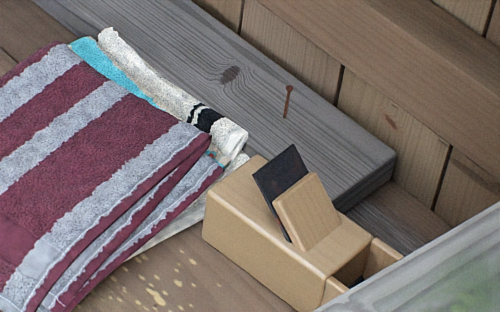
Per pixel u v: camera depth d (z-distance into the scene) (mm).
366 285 792
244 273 1122
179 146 1146
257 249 1092
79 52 1222
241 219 1087
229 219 1098
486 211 840
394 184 1206
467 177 1148
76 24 1283
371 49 1087
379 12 1063
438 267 806
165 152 1141
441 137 1076
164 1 1288
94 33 1268
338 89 1222
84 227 1080
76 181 1110
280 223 1068
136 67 1217
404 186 1213
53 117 1156
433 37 1049
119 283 1103
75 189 1104
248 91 1217
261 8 1243
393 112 1178
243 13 1266
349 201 1167
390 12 1065
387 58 1079
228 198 1097
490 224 833
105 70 1215
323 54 1209
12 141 1133
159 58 1235
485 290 798
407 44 1054
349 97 1212
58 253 1064
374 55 1088
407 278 798
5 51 1276
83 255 1073
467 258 813
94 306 1085
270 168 1068
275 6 1150
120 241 1087
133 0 1285
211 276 1116
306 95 1221
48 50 1195
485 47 1047
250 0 1249
